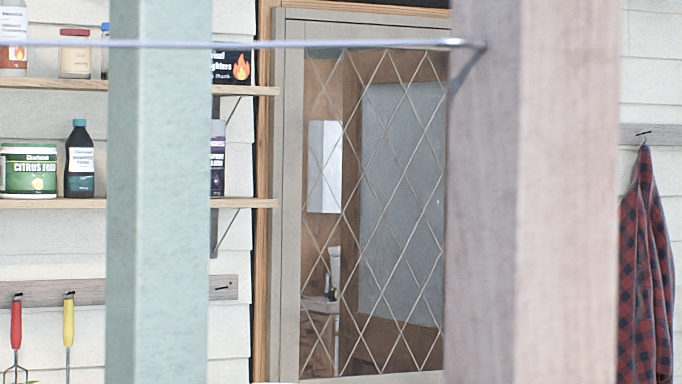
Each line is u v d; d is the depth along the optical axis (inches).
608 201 45.35
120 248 70.17
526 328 43.99
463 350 45.98
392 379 186.31
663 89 208.13
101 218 168.47
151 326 69.21
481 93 45.23
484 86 45.11
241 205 167.65
